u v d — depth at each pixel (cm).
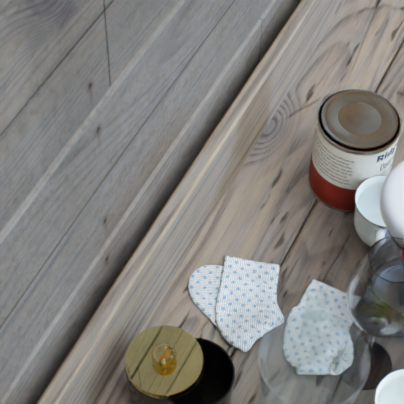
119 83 98.3
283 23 145.7
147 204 120.3
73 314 110.8
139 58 100.4
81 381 109.1
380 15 158.5
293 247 132.1
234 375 112.5
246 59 135.4
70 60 85.9
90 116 95.4
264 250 131.4
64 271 103.4
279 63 136.3
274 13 139.3
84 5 84.1
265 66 133.5
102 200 105.9
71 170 95.3
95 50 89.8
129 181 111.4
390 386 116.4
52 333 106.9
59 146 90.7
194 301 126.0
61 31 82.1
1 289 90.5
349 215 135.5
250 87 131.2
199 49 116.0
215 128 127.2
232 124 127.4
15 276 92.4
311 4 141.2
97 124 96.9
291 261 130.7
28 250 92.9
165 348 110.2
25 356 102.0
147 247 116.0
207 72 122.1
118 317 113.0
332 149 127.0
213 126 133.2
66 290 106.0
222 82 129.4
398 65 152.4
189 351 112.8
